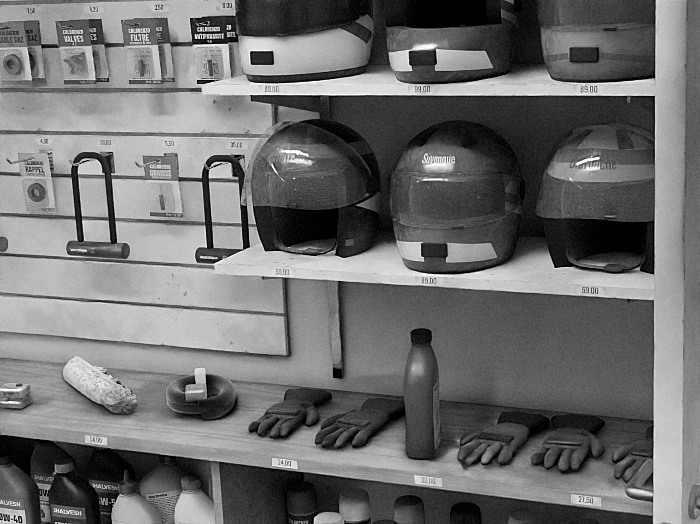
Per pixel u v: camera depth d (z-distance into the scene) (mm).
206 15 2939
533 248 2673
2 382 3211
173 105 3024
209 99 2984
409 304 2925
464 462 2589
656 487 1843
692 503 1863
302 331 3047
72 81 3020
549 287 2405
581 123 2683
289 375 3088
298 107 2772
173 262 3120
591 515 2858
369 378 3006
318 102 2857
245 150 2977
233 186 3010
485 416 2831
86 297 3242
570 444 2581
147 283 3162
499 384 2883
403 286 2921
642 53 2295
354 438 2693
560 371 2821
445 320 2899
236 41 2883
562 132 2702
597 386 2796
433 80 2393
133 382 3164
